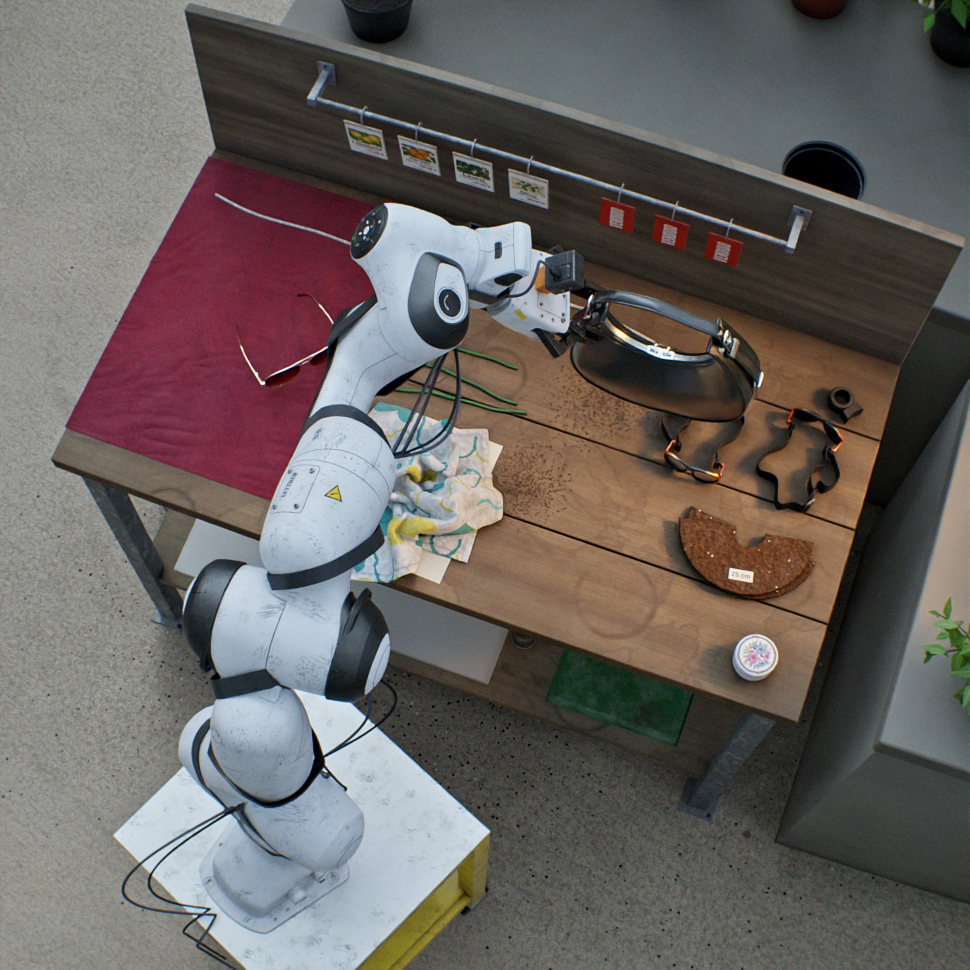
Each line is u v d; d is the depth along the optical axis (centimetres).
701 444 231.9
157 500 227.8
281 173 249.8
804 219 212.4
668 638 219.9
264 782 162.0
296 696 159.0
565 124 213.2
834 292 226.4
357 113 218.5
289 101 231.7
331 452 154.9
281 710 156.3
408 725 295.8
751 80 259.2
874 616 263.6
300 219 246.2
